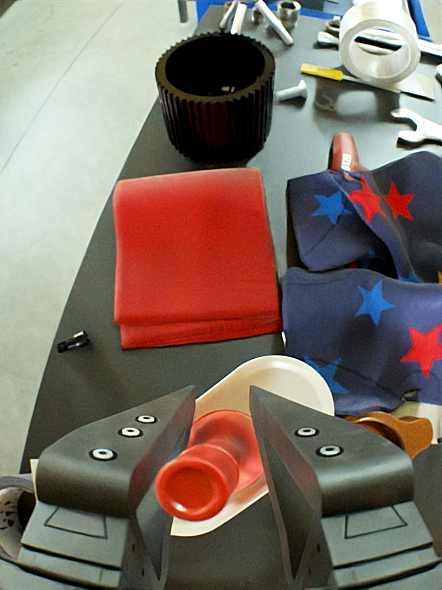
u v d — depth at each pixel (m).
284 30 0.493
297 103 0.463
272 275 0.357
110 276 0.360
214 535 0.250
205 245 0.367
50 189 1.491
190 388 0.127
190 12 2.079
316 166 0.418
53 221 1.421
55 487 0.055
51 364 0.318
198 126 0.368
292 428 0.086
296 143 0.433
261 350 0.329
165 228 0.368
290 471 0.078
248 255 0.364
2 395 1.097
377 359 0.315
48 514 0.051
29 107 1.734
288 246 0.374
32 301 1.268
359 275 0.332
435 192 0.378
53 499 0.054
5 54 2.004
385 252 0.351
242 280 0.353
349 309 0.323
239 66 0.425
